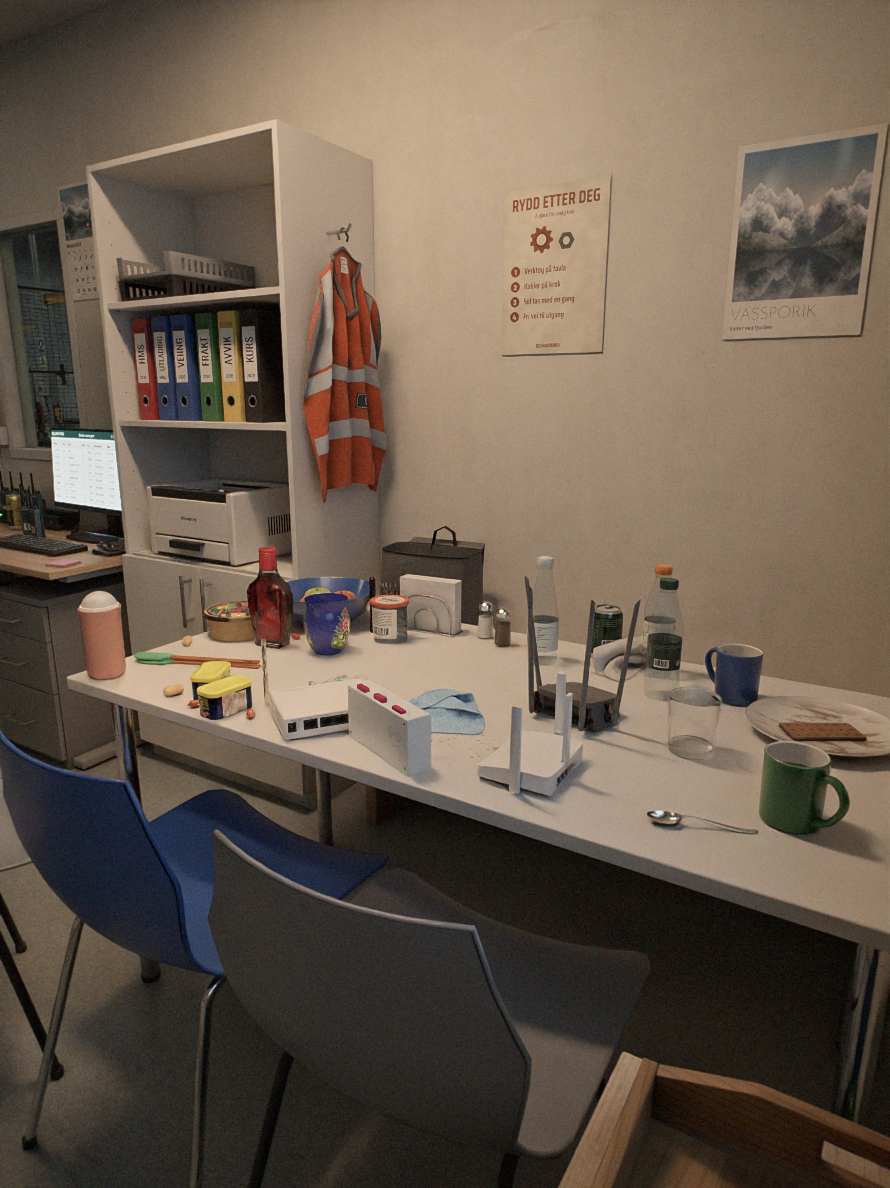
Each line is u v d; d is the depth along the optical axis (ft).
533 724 4.302
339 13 7.247
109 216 7.826
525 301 6.872
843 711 4.366
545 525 7.250
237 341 7.403
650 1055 5.017
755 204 5.766
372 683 4.098
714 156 5.854
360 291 7.164
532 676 4.326
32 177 10.065
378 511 8.232
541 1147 2.743
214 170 7.533
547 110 6.433
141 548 8.682
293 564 7.268
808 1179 1.505
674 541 6.640
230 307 7.761
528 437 7.151
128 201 7.983
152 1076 4.856
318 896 2.457
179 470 8.986
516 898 6.590
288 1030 2.877
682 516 6.558
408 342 7.611
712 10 5.659
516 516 7.391
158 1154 4.356
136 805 3.176
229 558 7.824
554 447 7.037
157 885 3.273
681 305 6.204
